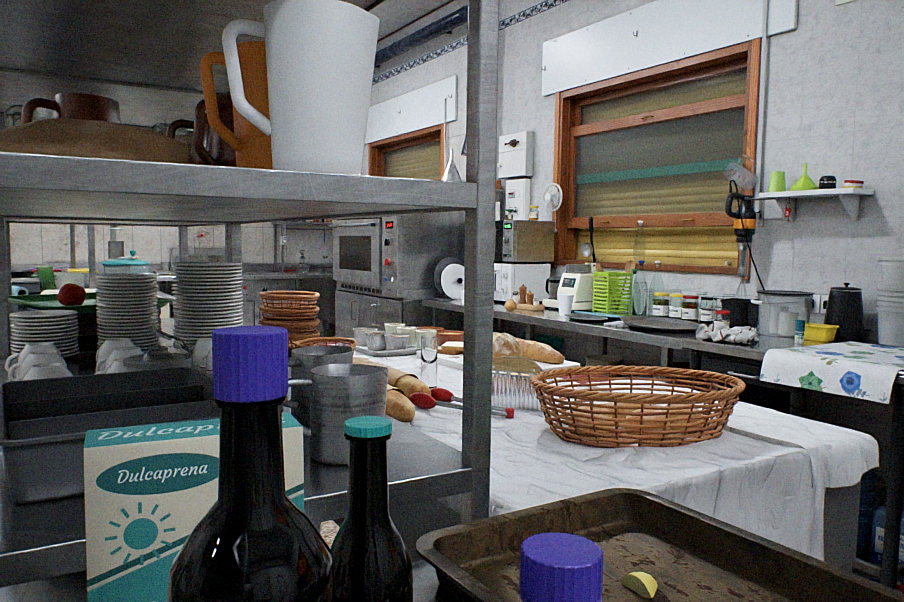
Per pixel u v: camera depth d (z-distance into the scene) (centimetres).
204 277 160.2
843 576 64.3
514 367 148.0
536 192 497.3
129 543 48.7
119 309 154.4
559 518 80.1
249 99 96.9
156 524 49.3
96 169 61.2
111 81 163.5
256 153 97.7
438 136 629.2
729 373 273.9
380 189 75.3
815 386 242.0
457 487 83.7
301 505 53.7
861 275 306.4
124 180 62.4
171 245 685.2
